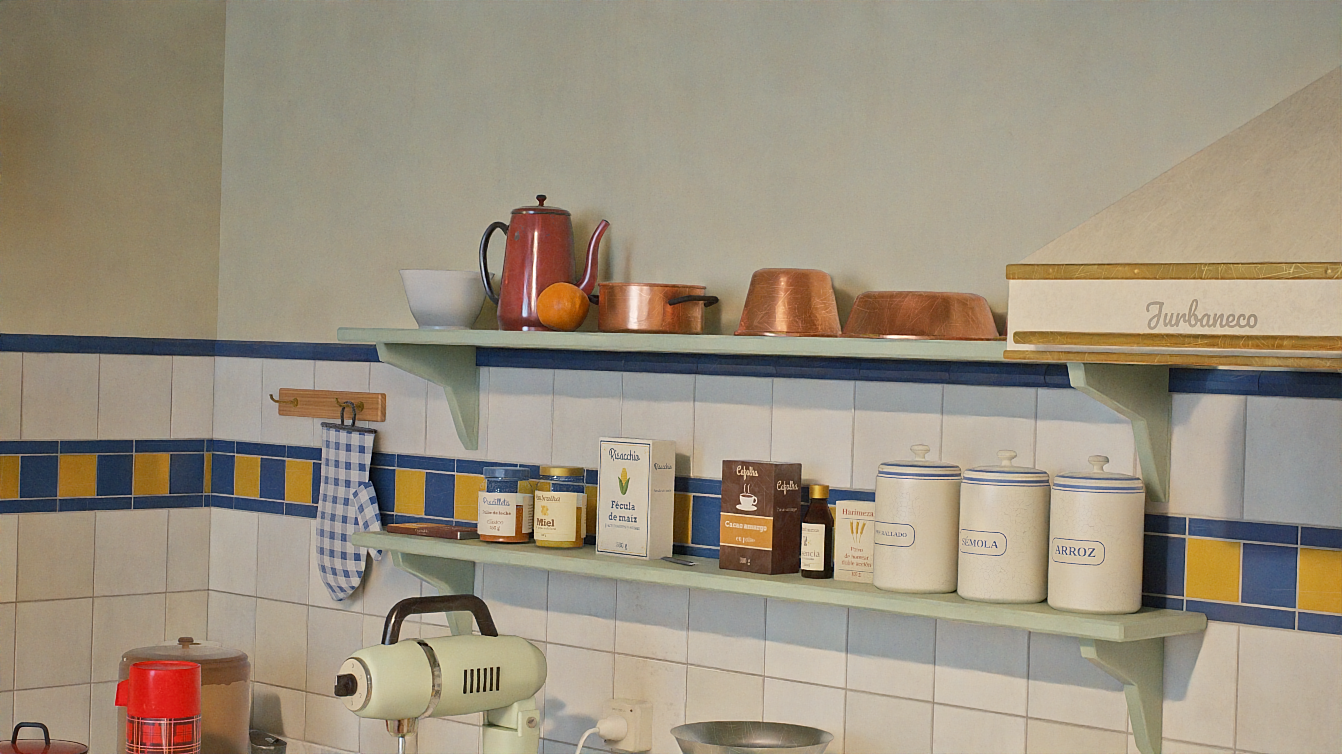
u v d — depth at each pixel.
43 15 3.947
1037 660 2.971
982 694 3.030
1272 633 2.742
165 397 4.137
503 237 3.693
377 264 3.909
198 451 4.192
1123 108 2.902
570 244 3.439
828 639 3.211
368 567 3.904
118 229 4.066
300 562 4.032
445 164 3.792
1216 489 2.796
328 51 4.009
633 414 3.477
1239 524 2.774
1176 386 2.828
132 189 4.084
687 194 3.417
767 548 3.130
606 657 3.510
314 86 4.034
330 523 3.887
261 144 4.138
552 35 3.621
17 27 3.912
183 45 4.153
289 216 4.079
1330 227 2.120
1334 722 2.686
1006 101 3.025
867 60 3.186
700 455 3.382
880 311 2.894
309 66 4.045
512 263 3.422
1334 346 2.033
